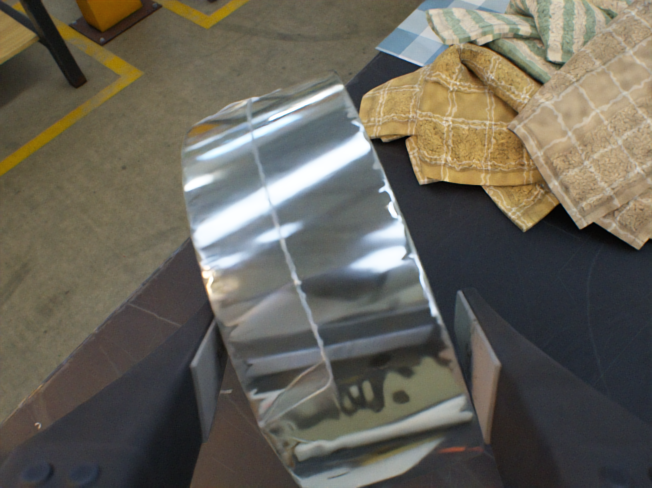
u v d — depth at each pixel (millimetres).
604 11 402
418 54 475
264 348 122
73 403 330
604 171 336
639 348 309
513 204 369
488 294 339
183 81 1838
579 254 347
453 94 374
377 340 121
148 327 354
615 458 79
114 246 1473
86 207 1565
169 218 1506
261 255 124
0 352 1327
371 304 120
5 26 1809
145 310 361
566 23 368
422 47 480
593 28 374
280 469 295
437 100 375
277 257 123
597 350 311
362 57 1801
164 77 1863
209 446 306
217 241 127
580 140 336
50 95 1883
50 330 1346
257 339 122
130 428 89
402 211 383
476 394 123
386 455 135
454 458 146
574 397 94
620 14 358
